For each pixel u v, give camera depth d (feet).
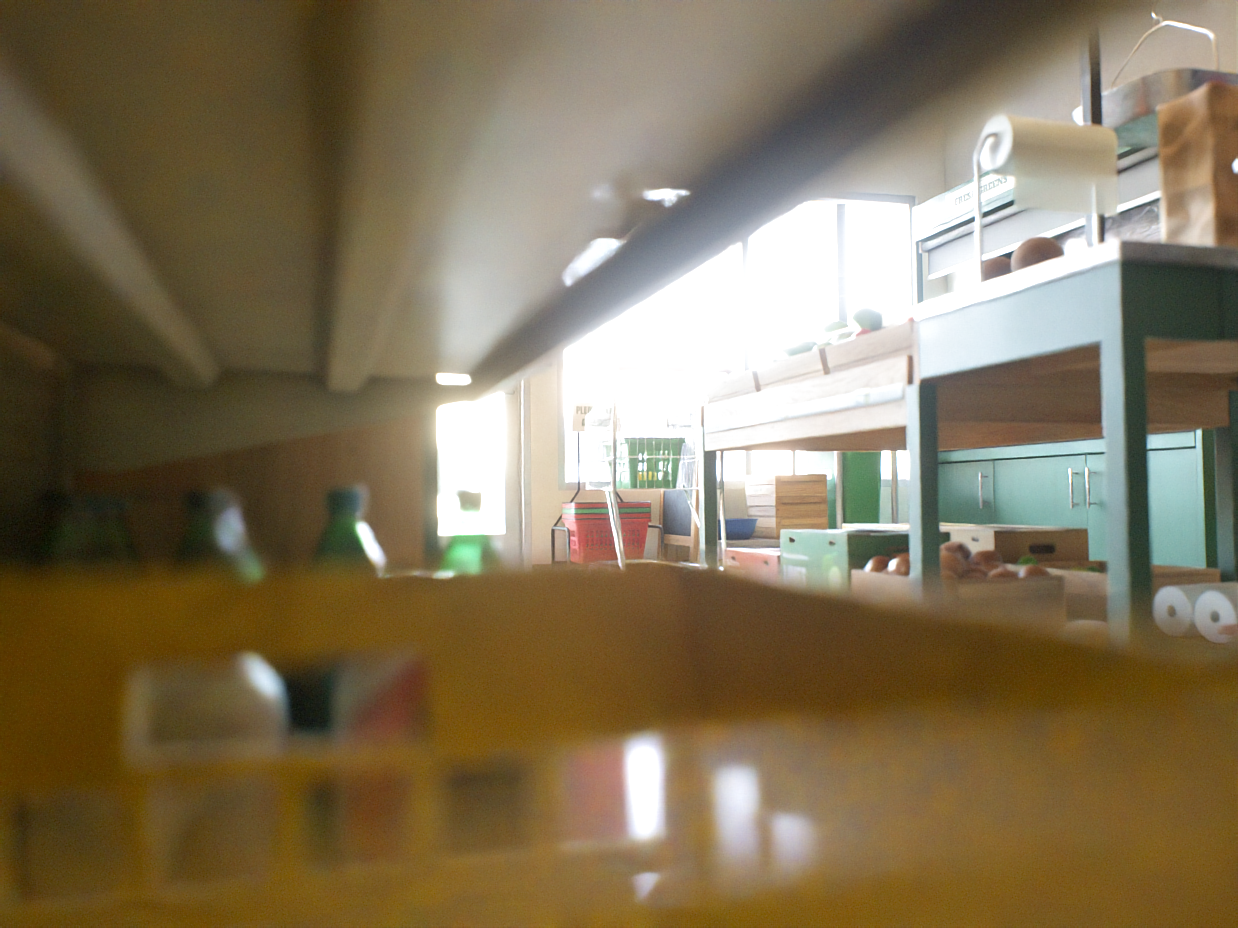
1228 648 0.559
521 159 1.438
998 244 15.979
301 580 1.220
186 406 3.752
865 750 0.922
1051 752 0.689
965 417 6.928
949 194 16.889
